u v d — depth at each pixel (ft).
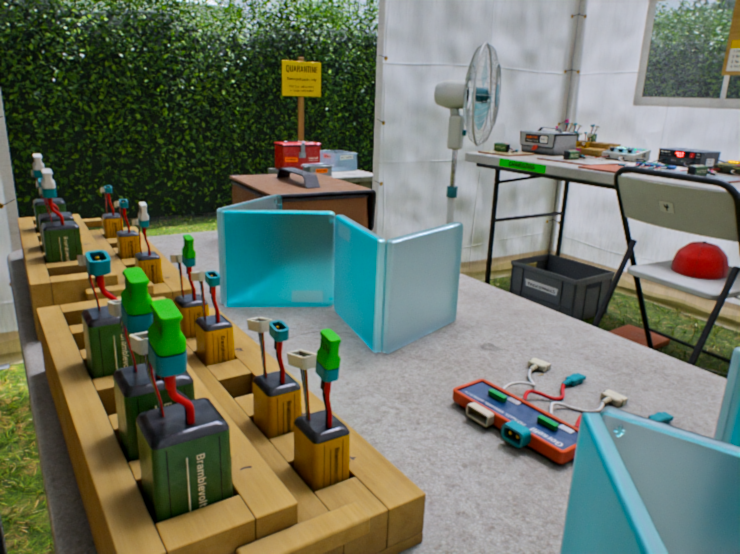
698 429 1.669
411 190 9.917
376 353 2.088
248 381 1.660
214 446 0.970
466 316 2.472
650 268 6.886
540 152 10.021
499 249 11.399
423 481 1.402
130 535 0.912
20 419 6.076
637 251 10.487
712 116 9.117
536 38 10.486
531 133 10.082
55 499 1.301
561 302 9.260
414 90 9.429
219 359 1.713
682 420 1.714
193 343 1.831
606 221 10.944
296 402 1.367
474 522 1.272
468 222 10.785
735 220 5.634
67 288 2.100
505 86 10.404
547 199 11.753
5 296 7.108
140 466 1.017
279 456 1.278
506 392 1.741
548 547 1.208
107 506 0.973
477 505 1.326
